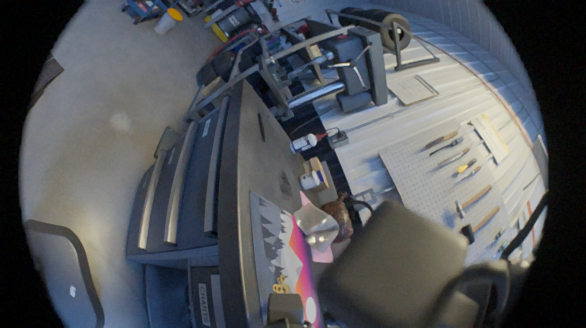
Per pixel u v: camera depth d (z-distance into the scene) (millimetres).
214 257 255
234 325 150
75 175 347
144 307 462
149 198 482
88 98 414
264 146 423
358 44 608
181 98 1351
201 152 438
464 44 661
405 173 688
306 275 354
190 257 282
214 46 2438
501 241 219
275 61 746
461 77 662
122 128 706
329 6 2748
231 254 202
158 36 1058
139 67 850
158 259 337
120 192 628
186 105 1403
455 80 680
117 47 562
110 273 390
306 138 669
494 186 350
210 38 2369
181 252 301
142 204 555
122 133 705
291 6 2752
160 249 348
